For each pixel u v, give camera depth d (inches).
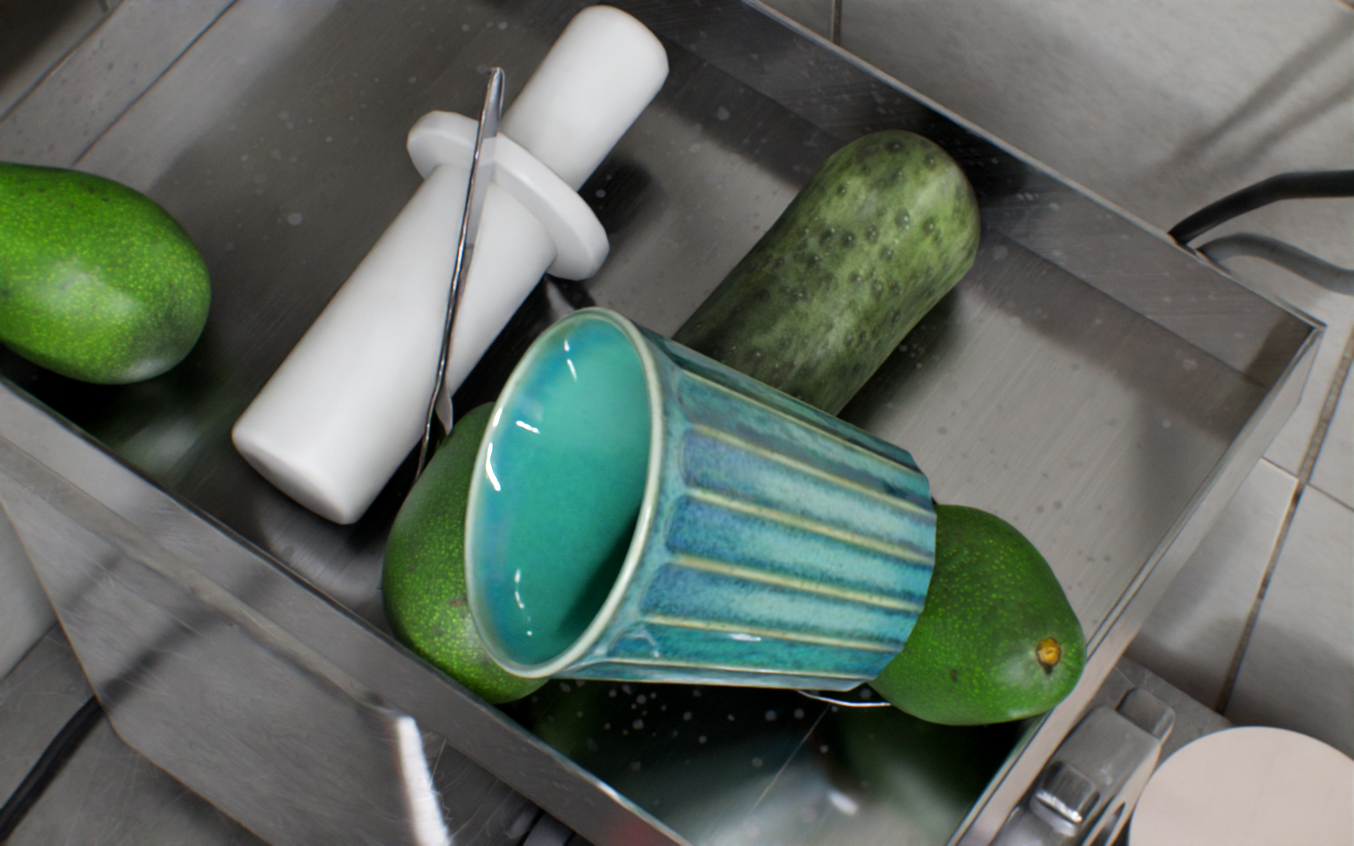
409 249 32.40
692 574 27.69
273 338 34.14
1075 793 34.32
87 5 38.57
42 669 46.58
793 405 29.34
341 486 31.71
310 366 31.96
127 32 34.77
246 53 36.11
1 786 45.62
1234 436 33.43
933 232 32.62
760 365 31.58
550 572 30.16
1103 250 33.65
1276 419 32.74
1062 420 33.55
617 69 33.46
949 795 31.33
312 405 31.71
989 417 33.57
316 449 31.57
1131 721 36.57
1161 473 33.21
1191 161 36.54
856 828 31.16
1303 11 33.01
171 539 32.40
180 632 37.09
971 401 33.67
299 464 31.53
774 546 28.22
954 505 30.96
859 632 29.23
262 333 34.17
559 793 30.55
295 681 35.43
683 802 31.31
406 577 30.57
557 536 30.36
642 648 28.07
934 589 29.75
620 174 35.23
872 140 32.97
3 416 32.80
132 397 33.77
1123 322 34.17
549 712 31.82
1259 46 33.97
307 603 31.00
